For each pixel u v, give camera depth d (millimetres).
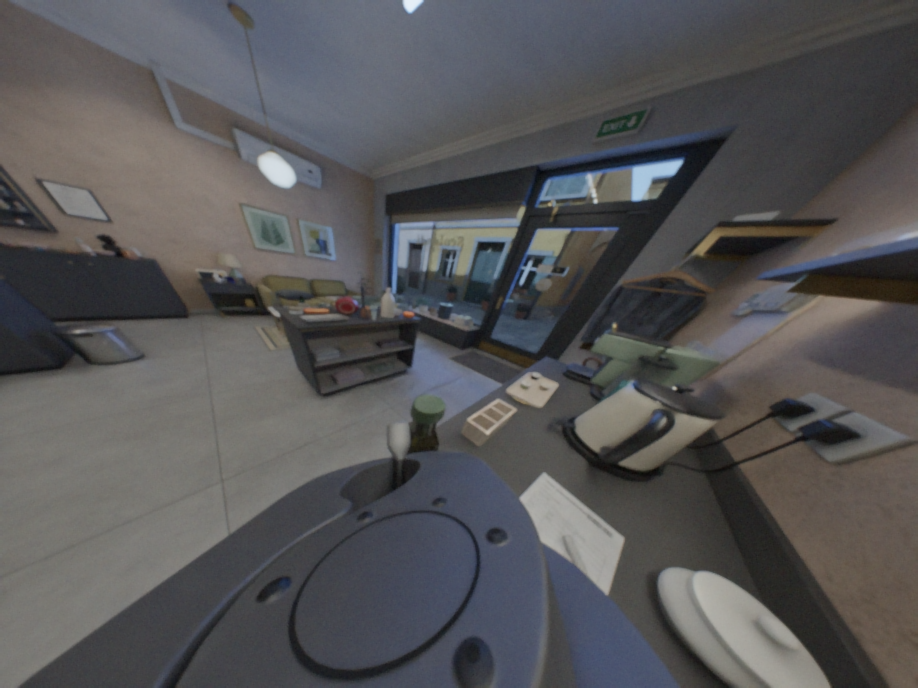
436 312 3131
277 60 1476
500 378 2237
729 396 528
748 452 385
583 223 1757
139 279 2051
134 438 993
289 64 1492
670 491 355
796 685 147
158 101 1765
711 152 1237
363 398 1552
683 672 178
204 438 1049
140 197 1962
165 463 908
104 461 879
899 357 300
